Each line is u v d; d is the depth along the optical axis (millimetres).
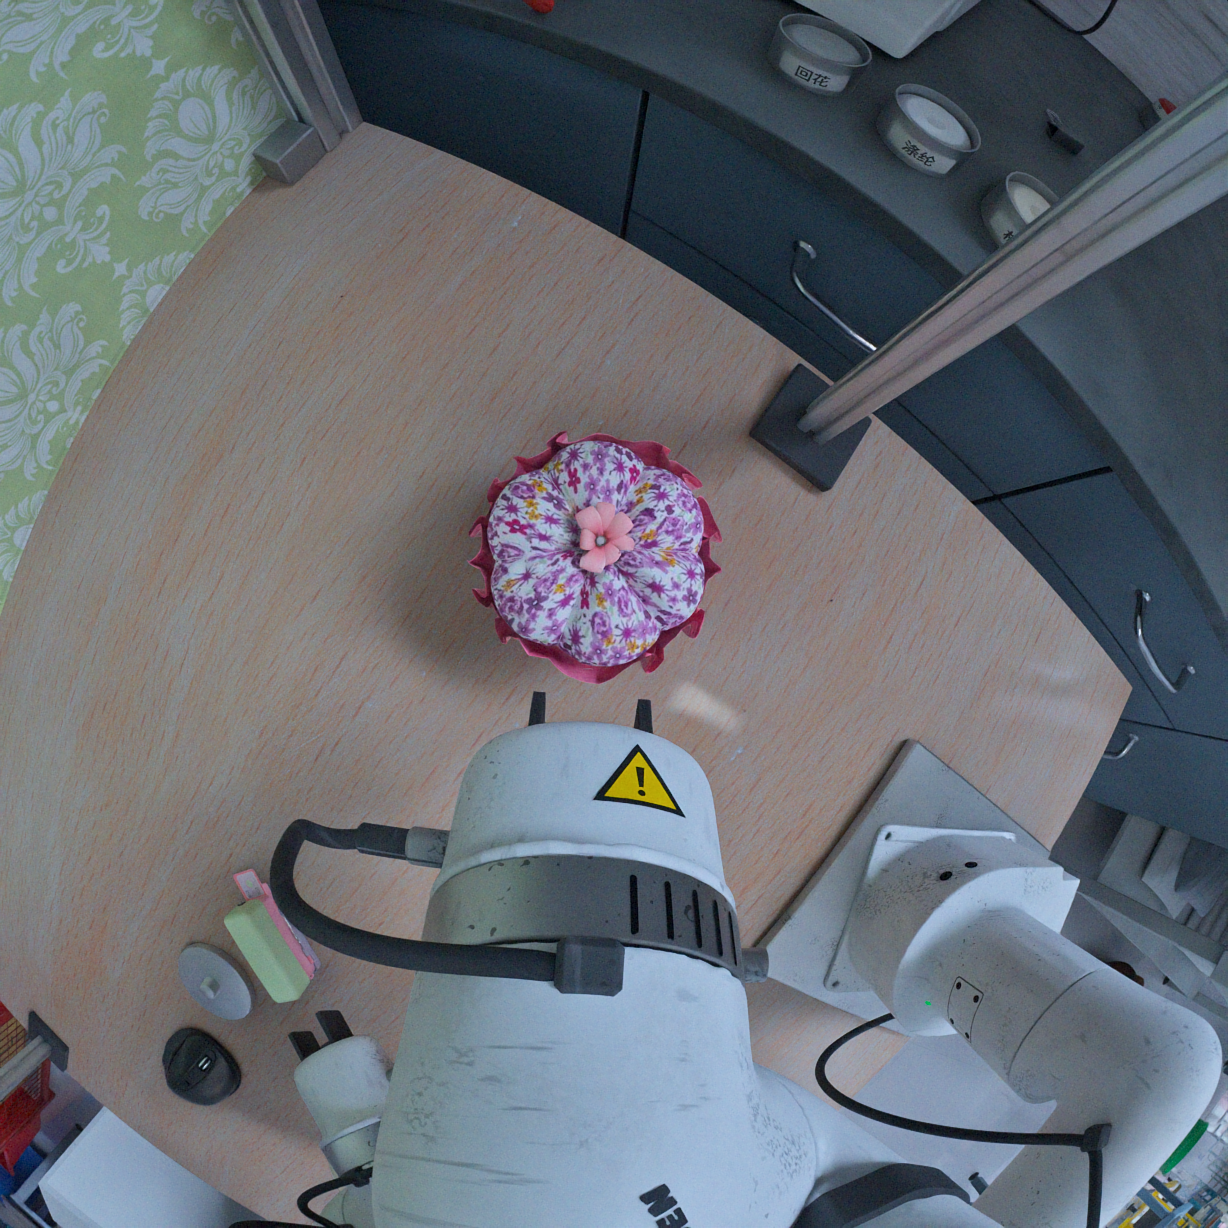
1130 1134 98
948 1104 1207
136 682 343
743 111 279
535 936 104
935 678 375
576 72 338
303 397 348
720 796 367
